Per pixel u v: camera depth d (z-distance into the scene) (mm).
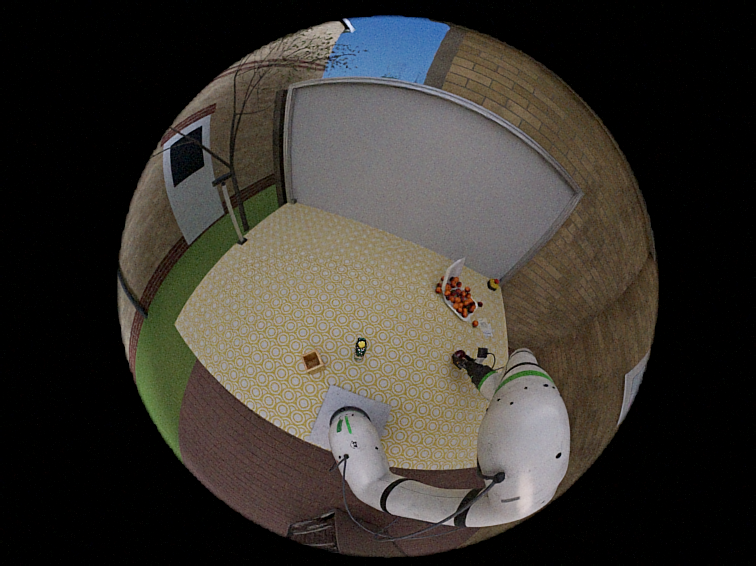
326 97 504
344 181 950
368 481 220
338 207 1120
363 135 693
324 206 1139
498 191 717
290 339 614
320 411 478
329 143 755
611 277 576
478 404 624
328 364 604
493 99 361
